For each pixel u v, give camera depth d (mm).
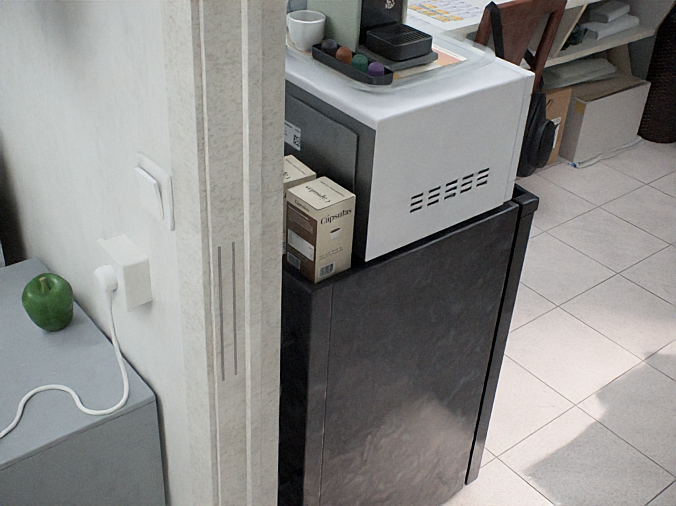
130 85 1062
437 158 1407
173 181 1025
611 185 3513
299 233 1356
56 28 1201
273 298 1142
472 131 1433
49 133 1372
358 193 1369
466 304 1668
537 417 2347
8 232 1793
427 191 1432
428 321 1608
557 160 3680
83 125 1238
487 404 1937
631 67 4115
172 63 929
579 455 2236
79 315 1477
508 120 1485
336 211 1325
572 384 2469
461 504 2079
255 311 1113
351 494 1733
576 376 2499
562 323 2710
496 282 1703
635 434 2312
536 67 2953
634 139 3843
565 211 3312
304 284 1368
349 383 1536
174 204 1044
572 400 2412
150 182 1061
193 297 1089
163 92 995
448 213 1501
